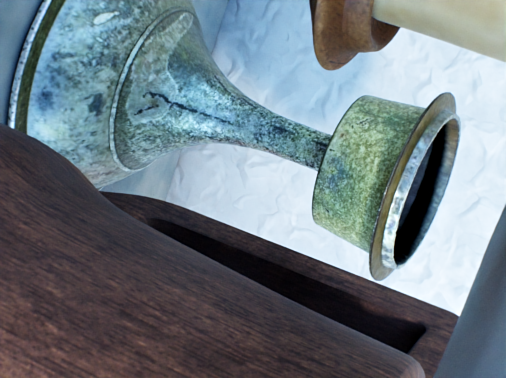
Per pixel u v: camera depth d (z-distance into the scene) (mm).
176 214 341
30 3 403
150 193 537
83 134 424
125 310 233
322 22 240
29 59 408
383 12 247
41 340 226
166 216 339
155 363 226
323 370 231
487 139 512
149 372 224
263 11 543
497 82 509
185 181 561
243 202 552
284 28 540
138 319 232
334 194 403
